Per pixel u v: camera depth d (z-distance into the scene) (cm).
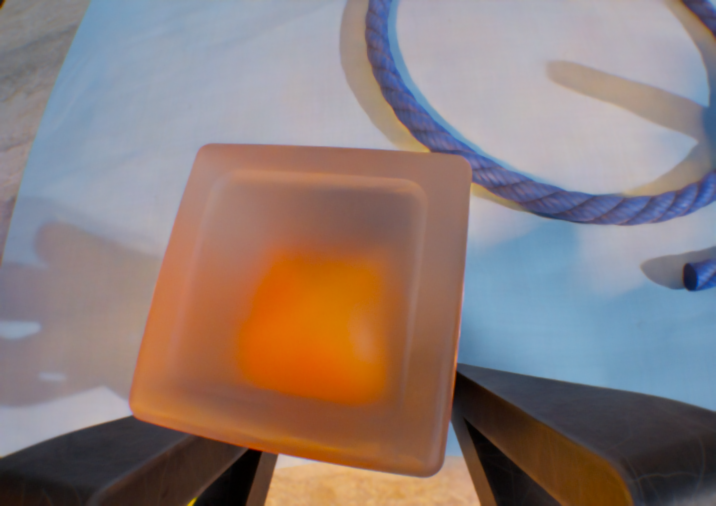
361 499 15.0
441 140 18.1
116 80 23.8
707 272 14.8
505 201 18.1
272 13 23.7
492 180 17.3
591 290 16.4
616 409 5.6
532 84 19.9
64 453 5.0
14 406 17.7
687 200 15.9
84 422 17.1
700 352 14.9
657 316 15.7
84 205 20.9
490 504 8.0
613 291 16.3
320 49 22.2
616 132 18.6
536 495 7.7
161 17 25.3
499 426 7.3
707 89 18.8
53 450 5.1
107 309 18.7
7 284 20.0
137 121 22.3
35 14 28.7
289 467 15.7
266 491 9.2
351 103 20.7
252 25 23.6
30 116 24.2
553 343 15.4
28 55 26.8
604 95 19.3
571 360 15.3
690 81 19.1
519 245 17.3
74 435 5.8
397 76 19.7
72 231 20.5
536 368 15.1
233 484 8.4
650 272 16.3
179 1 25.6
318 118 20.6
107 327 18.4
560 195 16.6
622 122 18.7
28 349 18.6
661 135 18.2
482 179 17.5
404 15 22.4
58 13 28.0
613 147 18.3
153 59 23.9
